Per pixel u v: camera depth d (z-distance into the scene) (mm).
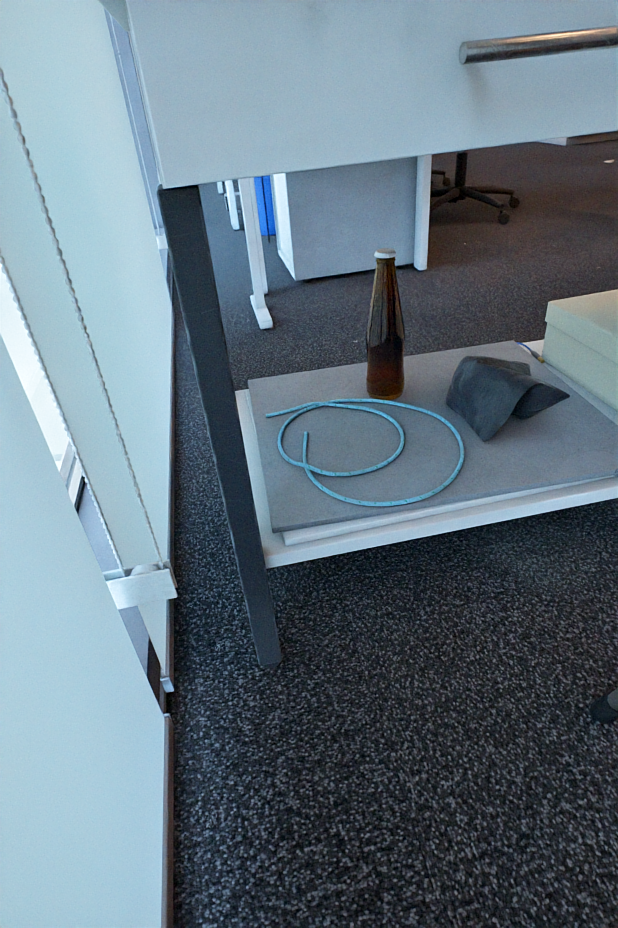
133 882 394
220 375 492
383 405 865
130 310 859
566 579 827
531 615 780
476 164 3989
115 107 1151
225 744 668
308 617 812
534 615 780
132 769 441
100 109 928
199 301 452
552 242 2246
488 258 2147
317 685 721
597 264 1977
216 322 465
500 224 2551
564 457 715
